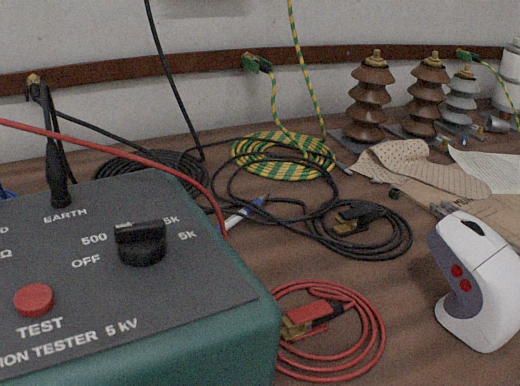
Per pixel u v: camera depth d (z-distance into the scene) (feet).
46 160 1.057
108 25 1.964
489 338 1.194
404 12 2.671
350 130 2.370
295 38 2.046
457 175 2.152
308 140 2.369
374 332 1.284
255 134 2.398
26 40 1.826
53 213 1.098
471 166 2.267
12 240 0.995
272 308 0.903
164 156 2.130
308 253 1.606
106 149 1.119
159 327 0.819
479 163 2.308
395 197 1.945
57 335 0.778
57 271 0.922
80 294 0.872
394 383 1.150
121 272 0.937
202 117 2.432
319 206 1.871
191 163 2.076
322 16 2.439
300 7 2.352
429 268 1.570
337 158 2.258
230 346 0.858
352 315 1.361
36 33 1.832
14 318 0.799
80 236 1.029
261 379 0.974
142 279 0.924
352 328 1.315
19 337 0.763
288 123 2.598
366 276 1.518
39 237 1.013
